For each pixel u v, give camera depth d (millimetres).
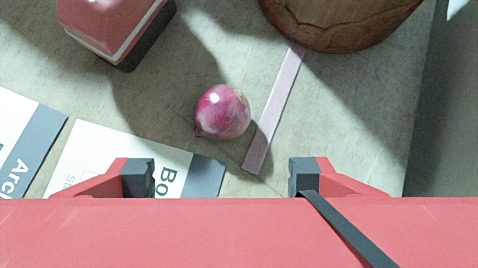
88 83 266
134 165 139
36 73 269
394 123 253
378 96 260
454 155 221
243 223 88
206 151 248
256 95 261
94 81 267
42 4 289
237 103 227
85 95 263
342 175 130
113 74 268
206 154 248
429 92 284
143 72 268
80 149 249
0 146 250
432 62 297
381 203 96
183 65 270
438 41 298
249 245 80
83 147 249
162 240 82
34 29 282
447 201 97
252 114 257
